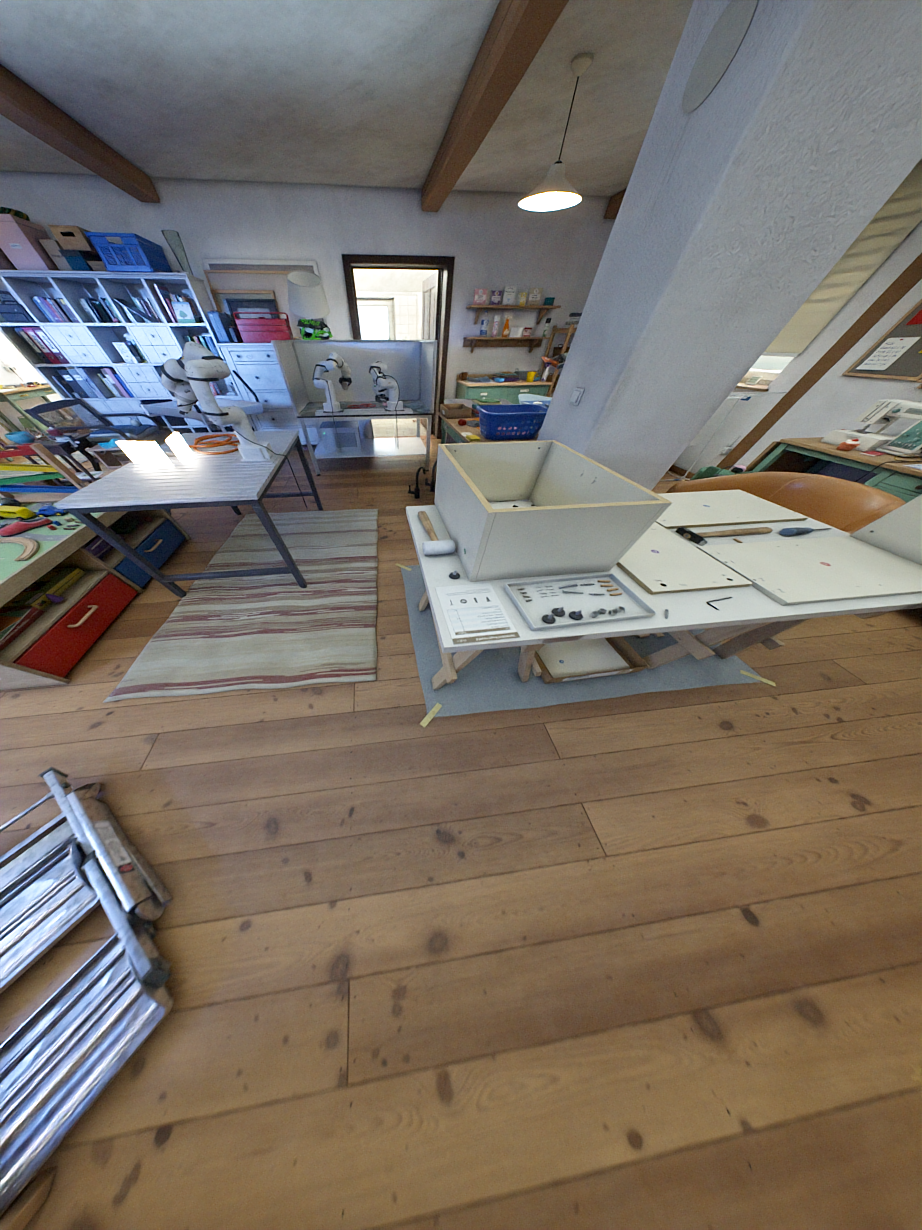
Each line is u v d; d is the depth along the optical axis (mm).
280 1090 581
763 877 810
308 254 2707
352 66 1355
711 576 781
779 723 1132
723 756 1043
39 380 4314
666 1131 551
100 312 2758
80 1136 548
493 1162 531
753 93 696
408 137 1837
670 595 744
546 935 732
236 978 683
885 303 1815
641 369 1136
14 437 2357
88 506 1121
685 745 1071
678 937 729
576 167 2165
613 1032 630
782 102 688
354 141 1874
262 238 2601
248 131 1781
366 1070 597
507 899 779
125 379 3023
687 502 1131
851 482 1427
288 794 959
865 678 1281
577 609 703
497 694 1222
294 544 2107
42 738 1093
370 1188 514
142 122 1706
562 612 681
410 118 1678
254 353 2920
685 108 829
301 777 995
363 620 1536
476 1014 646
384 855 845
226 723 1135
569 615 681
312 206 2489
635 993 667
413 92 1500
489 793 959
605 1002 658
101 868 762
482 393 3453
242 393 3191
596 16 1145
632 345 1087
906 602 723
